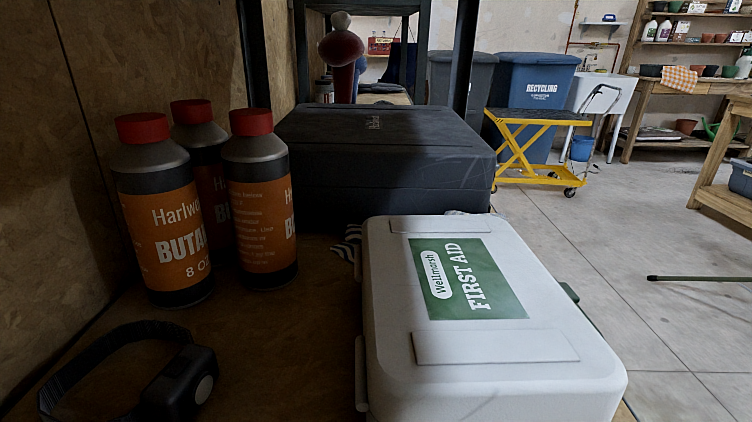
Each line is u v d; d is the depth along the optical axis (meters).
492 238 0.378
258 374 0.326
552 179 3.041
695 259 2.253
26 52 0.309
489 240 0.374
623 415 0.297
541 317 0.273
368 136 0.581
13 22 0.297
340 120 0.683
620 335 1.667
